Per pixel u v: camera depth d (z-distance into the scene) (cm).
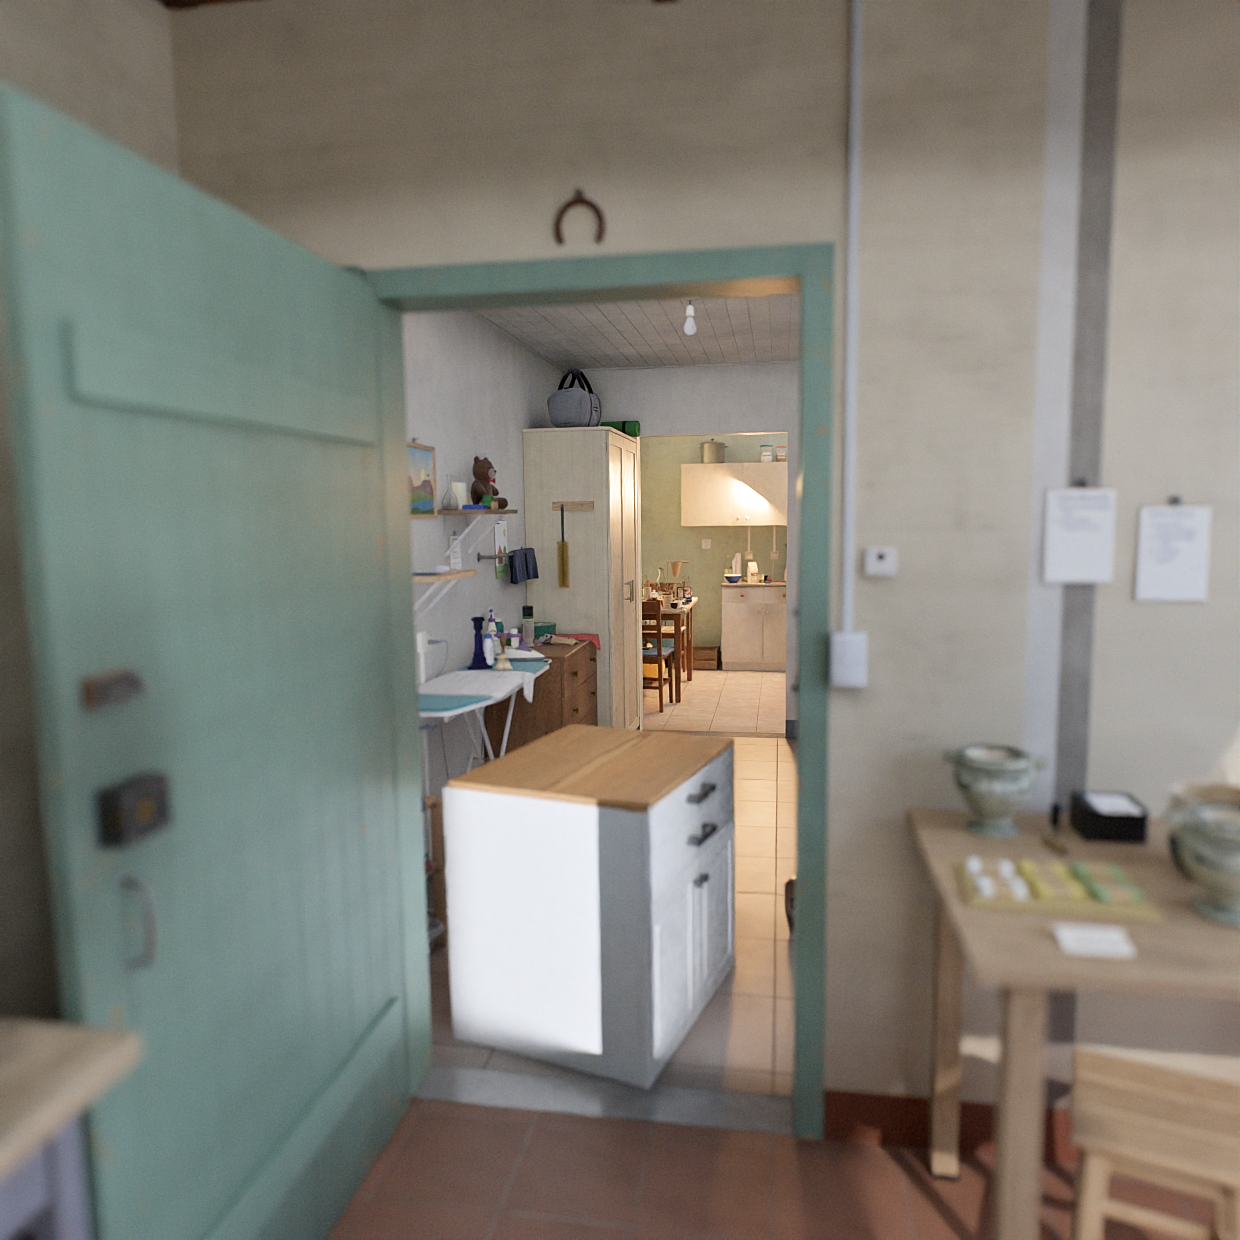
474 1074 253.4
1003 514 202.3
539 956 255.2
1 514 173.8
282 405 172.1
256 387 163.5
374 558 215.2
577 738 308.7
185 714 147.1
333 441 195.1
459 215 214.3
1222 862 147.9
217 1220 155.9
